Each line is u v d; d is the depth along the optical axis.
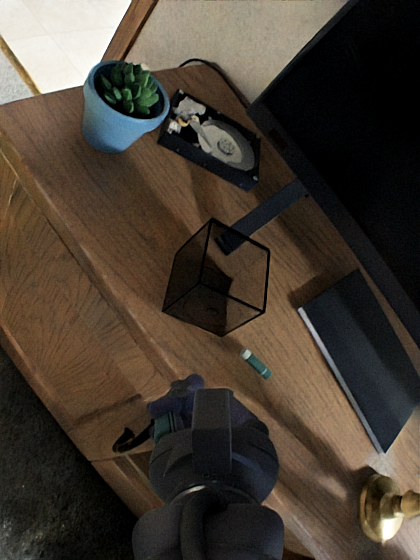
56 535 0.753
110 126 0.436
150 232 0.475
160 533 0.115
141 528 0.122
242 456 0.162
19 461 0.779
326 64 0.442
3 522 0.710
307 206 0.665
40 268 0.522
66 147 0.460
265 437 0.183
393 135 0.435
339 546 0.435
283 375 0.495
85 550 0.768
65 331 0.551
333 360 0.536
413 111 0.409
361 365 0.563
